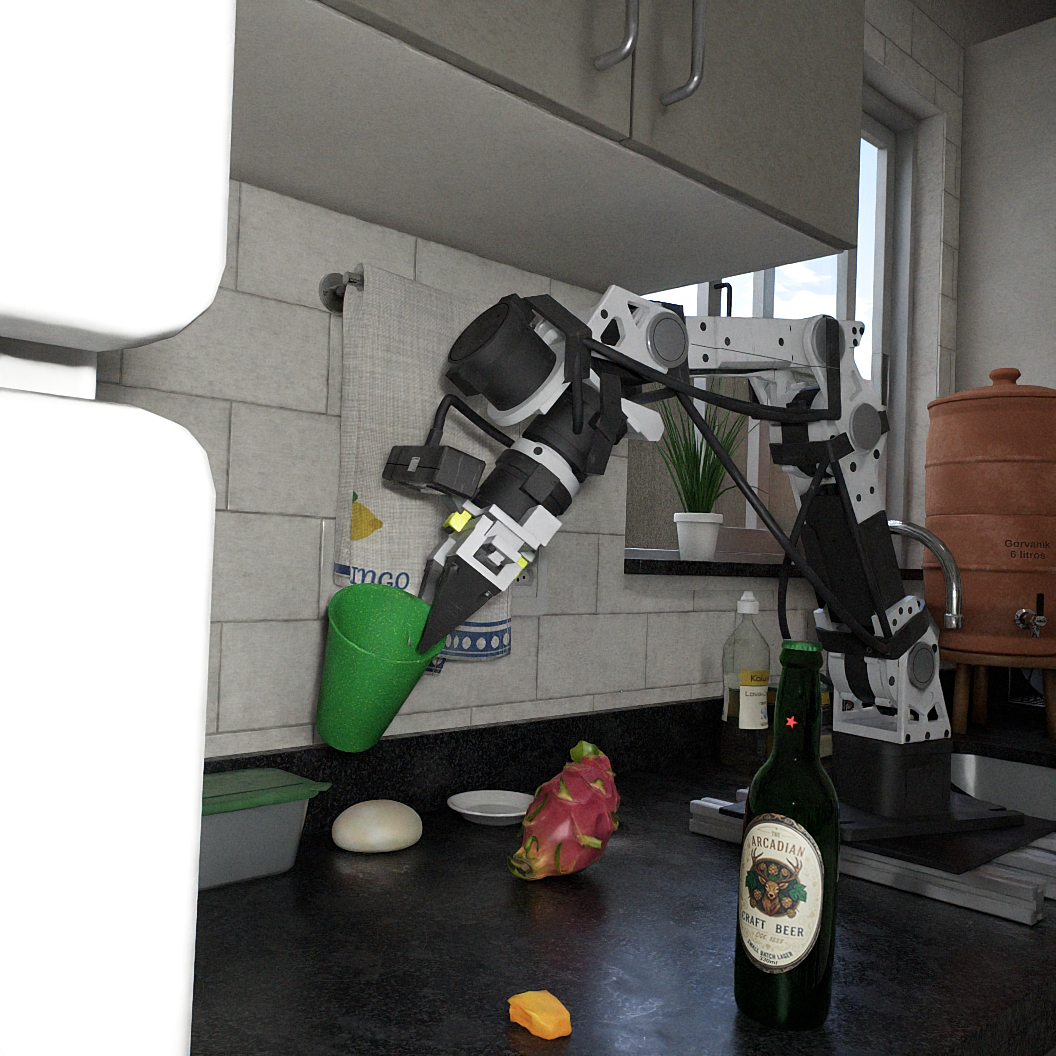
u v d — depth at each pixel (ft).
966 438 5.385
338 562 3.042
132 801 0.562
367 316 3.024
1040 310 6.067
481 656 3.301
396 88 2.345
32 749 0.526
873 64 5.745
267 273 3.041
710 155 2.824
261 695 3.034
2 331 0.603
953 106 6.380
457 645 3.218
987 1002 2.062
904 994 2.084
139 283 0.573
